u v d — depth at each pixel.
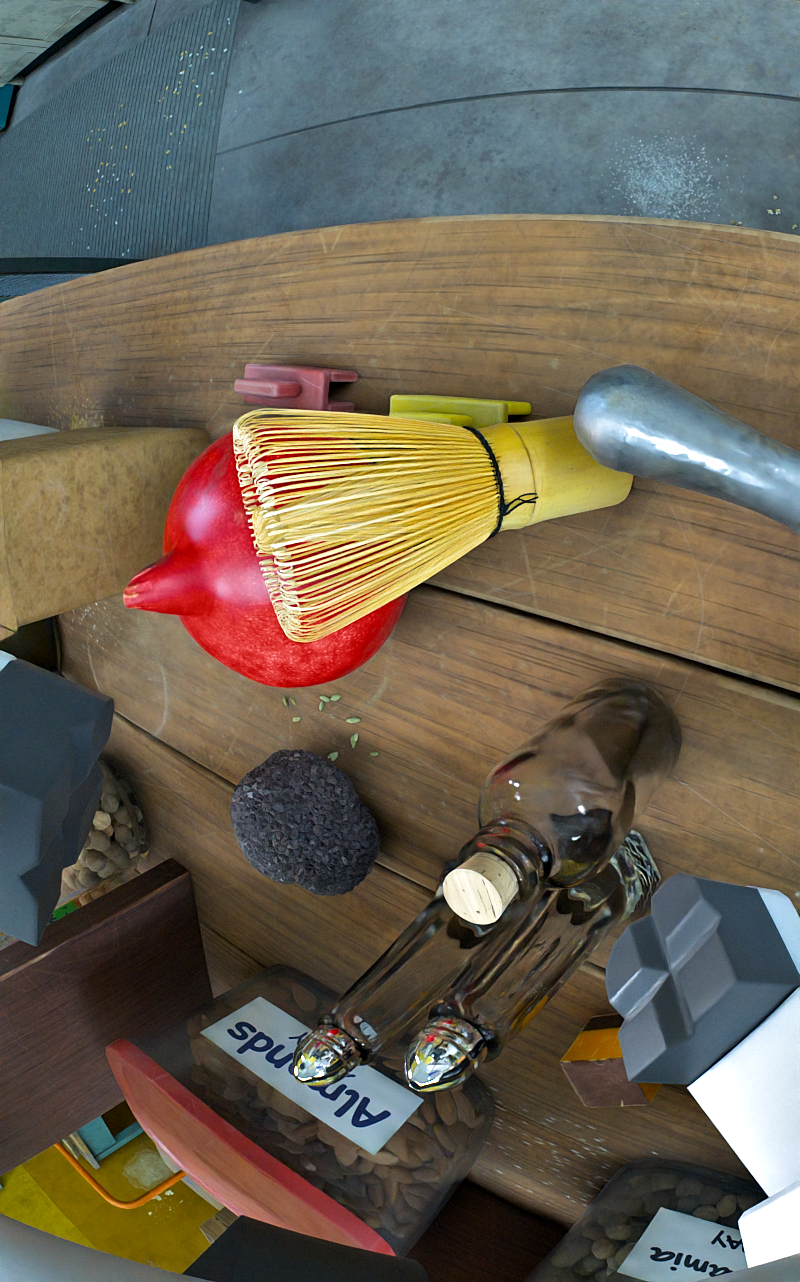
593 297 0.196
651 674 0.221
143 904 0.401
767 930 0.060
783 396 0.172
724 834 0.218
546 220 0.196
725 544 0.196
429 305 0.229
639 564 0.214
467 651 0.260
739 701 0.205
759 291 0.166
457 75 0.966
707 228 0.168
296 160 1.213
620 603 0.221
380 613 0.227
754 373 0.175
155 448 0.284
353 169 1.149
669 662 0.217
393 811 0.305
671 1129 0.262
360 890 0.335
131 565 0.290
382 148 1.100
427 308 0.230
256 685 0.336
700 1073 0.059
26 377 0.408
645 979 0.066
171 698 0.385
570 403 0.212
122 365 0.338
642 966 0.066
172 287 0.301
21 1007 0.328
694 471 0.151
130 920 0.394
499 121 0.962
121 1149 2.390
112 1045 0.310
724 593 0.200
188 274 0.293
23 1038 0.331
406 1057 0.166
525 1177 0.336
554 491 0.184
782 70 0.665
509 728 0.259
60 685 0.053
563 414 0.214
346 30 1.041
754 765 0.207
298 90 1.153
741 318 0.172
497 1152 0.343
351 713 0.304
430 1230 0.335
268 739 0.342
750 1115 0.053
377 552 0.217
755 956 0.056
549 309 0.206
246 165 1.288
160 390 0.324
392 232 0.228
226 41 1.204
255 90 1.212
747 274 0.166
